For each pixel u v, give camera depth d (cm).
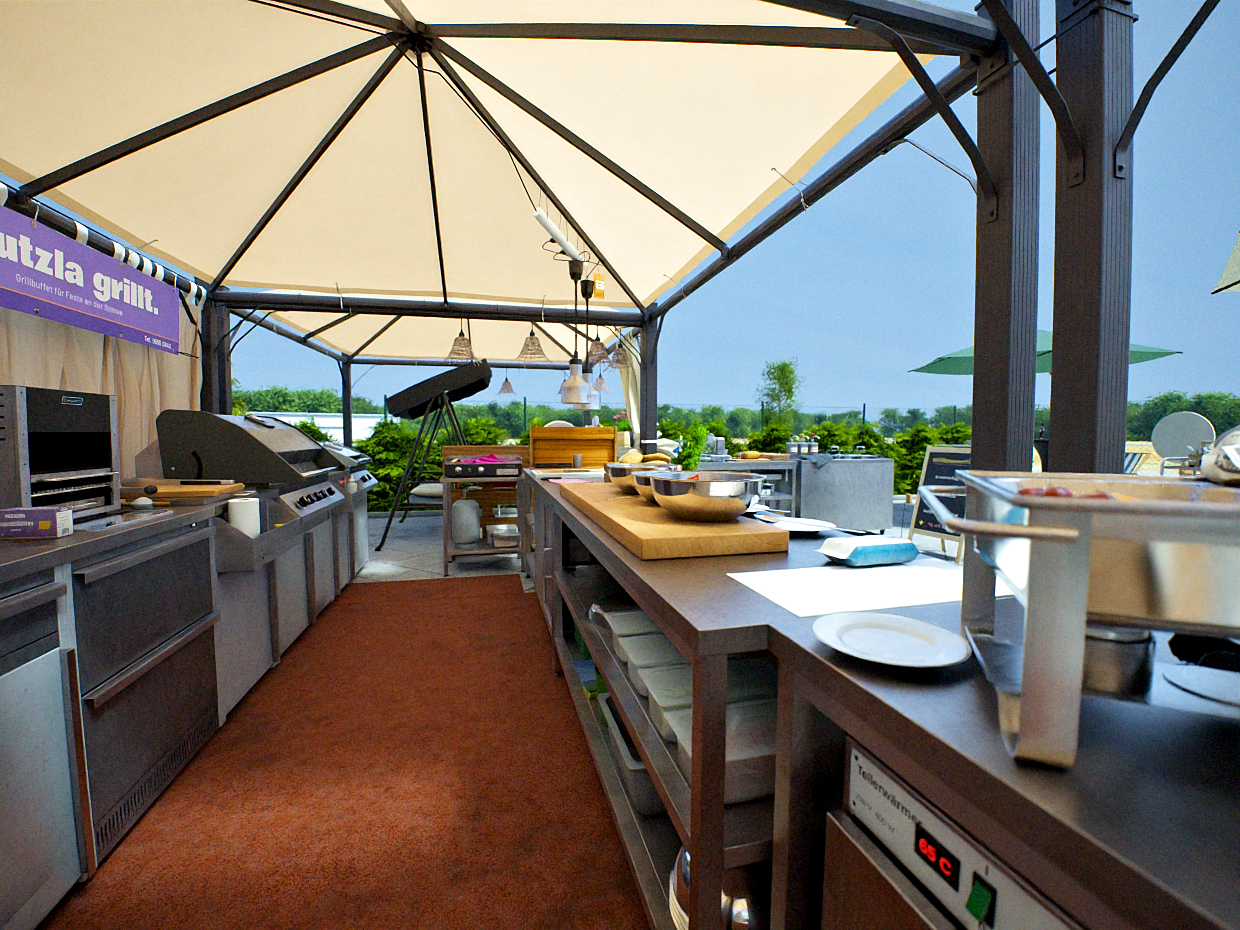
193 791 164.5
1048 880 39.4
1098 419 96.2
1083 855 35.6
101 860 135.2
